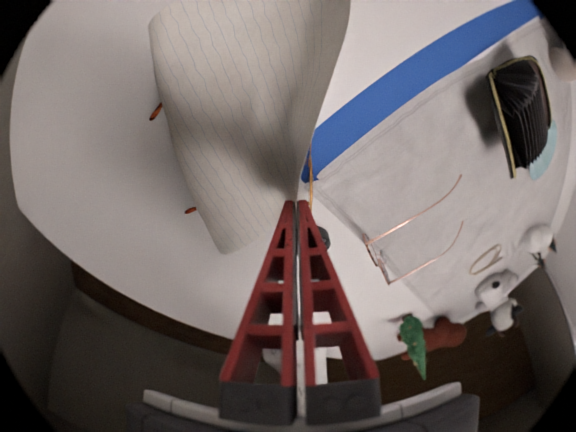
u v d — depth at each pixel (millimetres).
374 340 656
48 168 149
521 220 275
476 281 435
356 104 155
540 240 252
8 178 237
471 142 172
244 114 142
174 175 190
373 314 455
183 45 89
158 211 218
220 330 484
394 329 589
